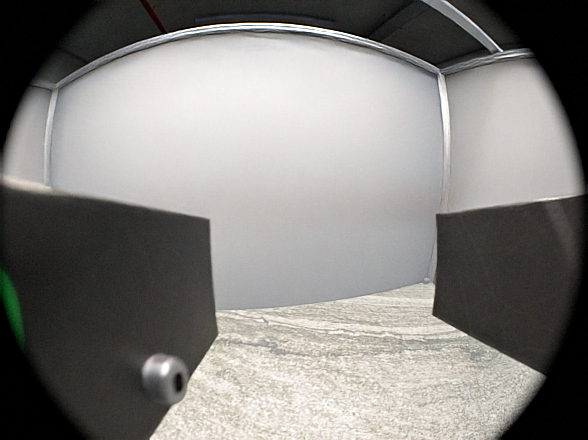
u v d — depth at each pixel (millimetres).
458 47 1095
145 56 341
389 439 190
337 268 588
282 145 478
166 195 459
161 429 189
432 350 371
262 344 446
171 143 429
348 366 375
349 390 314
